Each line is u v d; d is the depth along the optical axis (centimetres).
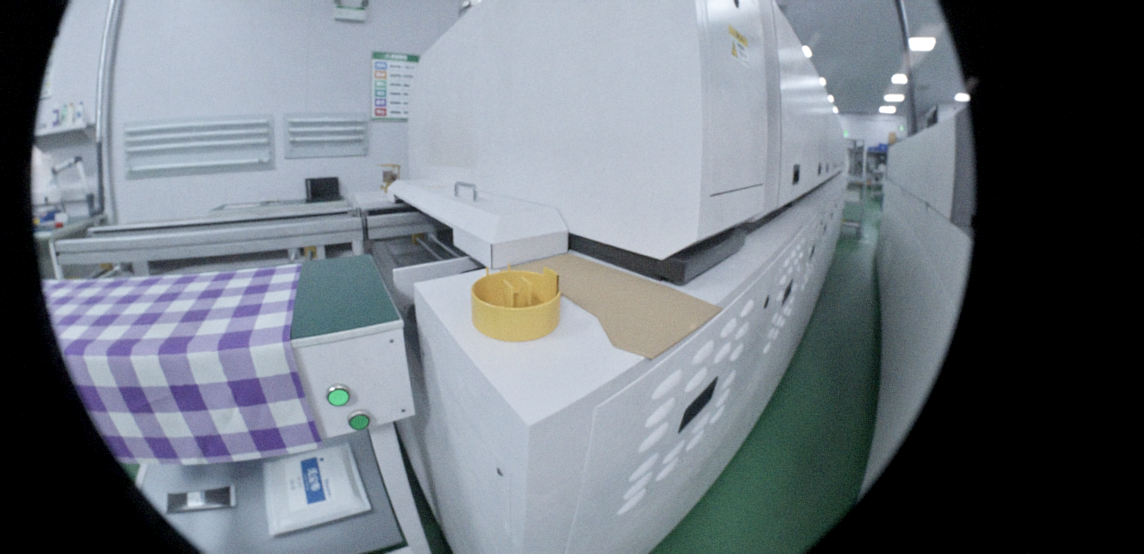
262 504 46.6
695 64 31.7
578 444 20.6
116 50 131.5
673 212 36.0
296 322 32.3
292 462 60.1
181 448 20.1
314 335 30.3
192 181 181.1
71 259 37.3
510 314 27.0
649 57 37.0
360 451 72.7
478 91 79.2
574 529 23.4
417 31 264.2
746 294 38.5
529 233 49.0
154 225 63.3
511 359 24.8
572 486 21.4
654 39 35.9
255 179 208.0
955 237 34.8
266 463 58.8
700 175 32.7
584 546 25.9
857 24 285.2
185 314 28.9
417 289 38.9
